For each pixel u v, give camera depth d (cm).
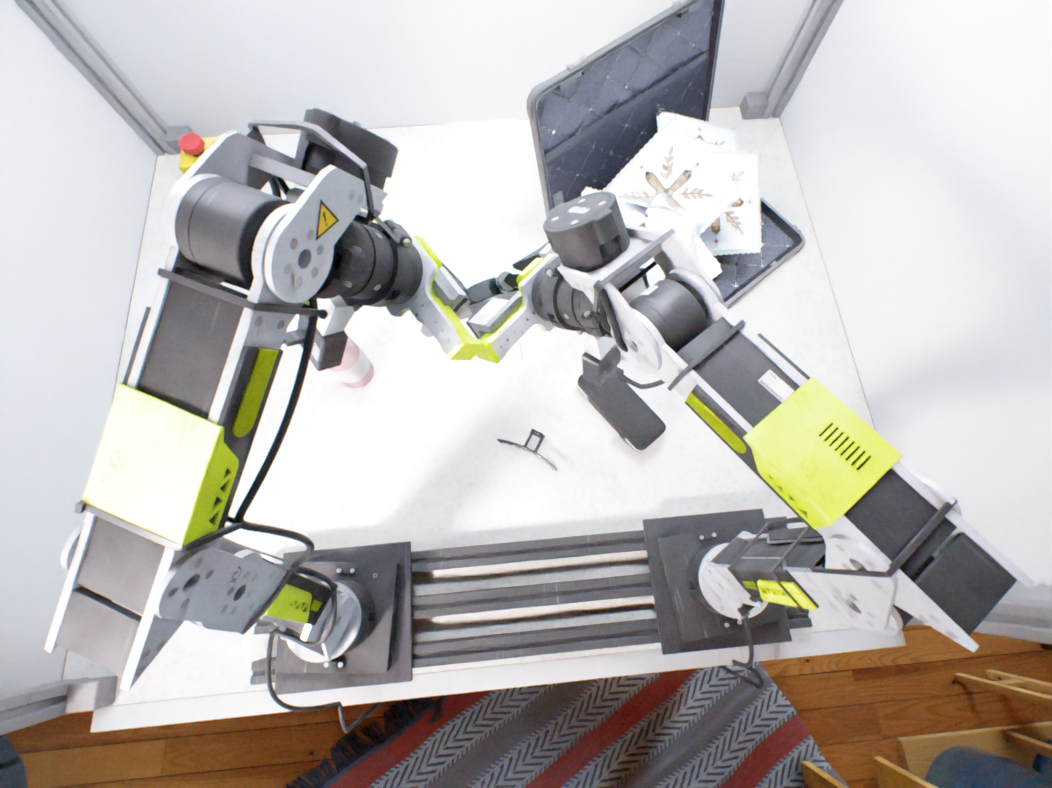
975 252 64.7
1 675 64.5
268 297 28.6
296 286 29.8
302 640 58.1
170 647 74.0
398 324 90.8
